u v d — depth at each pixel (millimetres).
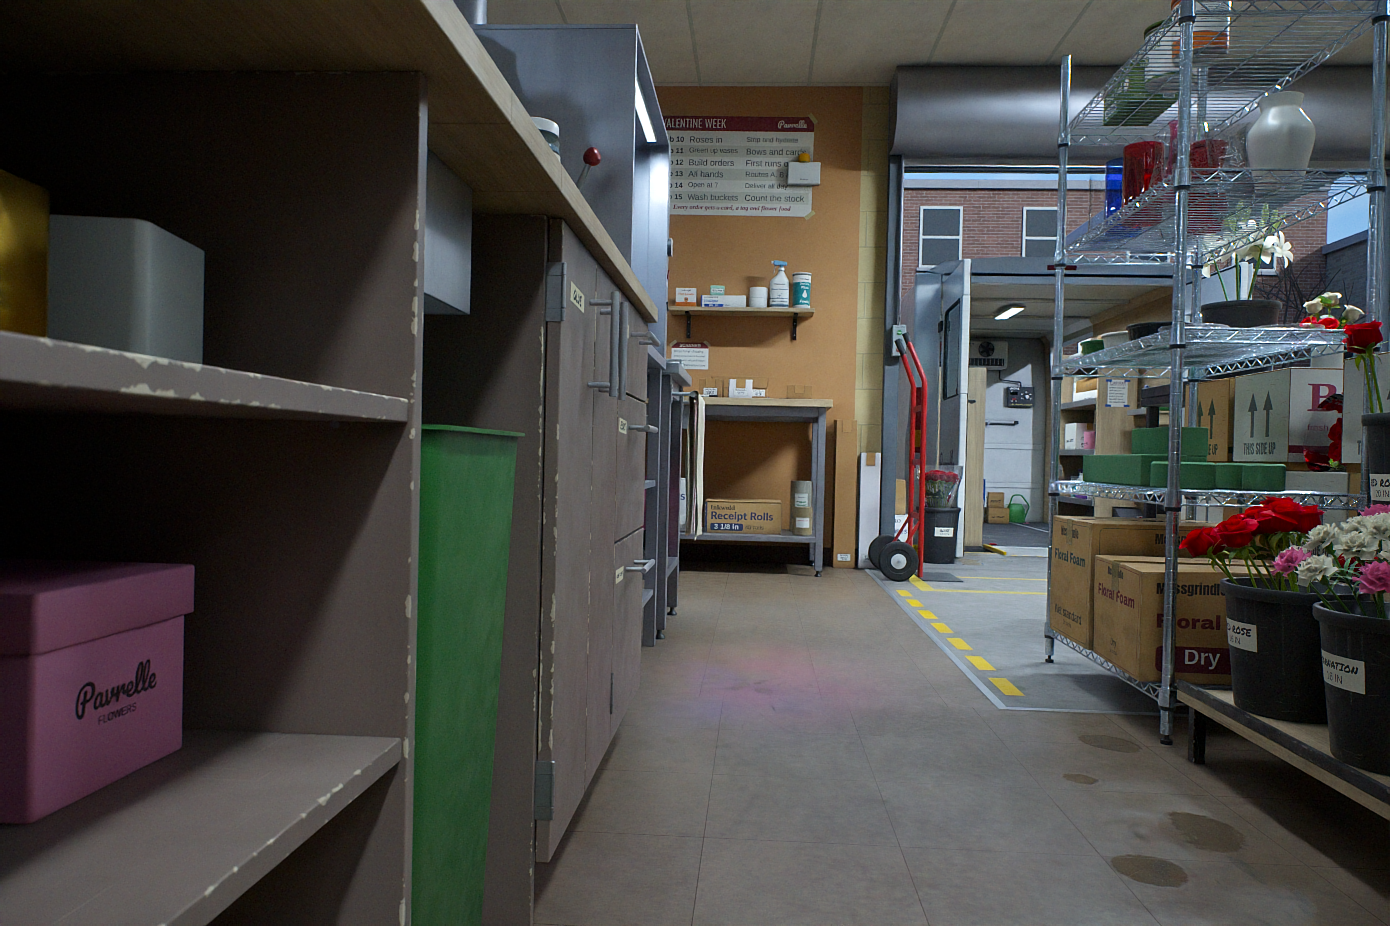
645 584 3040
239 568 754
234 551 754
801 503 5240
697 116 5521
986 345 9845
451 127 872
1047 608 2940
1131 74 2481
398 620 747
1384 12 2048
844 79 5372
